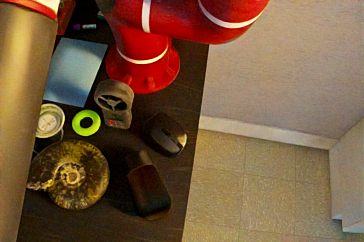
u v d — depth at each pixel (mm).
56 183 675
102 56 899
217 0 367
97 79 864
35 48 186
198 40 573
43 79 205
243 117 1689
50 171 679
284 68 1294
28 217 673
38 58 191
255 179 1715
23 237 650
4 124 179
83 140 775
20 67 179
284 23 1084
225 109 1647
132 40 720
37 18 181
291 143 1832
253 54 1254
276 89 1429
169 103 844
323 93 1392
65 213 686
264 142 1828
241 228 1581
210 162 1746
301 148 1826
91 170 696
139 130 800
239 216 1611
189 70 901
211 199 1646
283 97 1473
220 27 480
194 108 842
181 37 578
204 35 543
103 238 667
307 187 1710
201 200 1640
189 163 767
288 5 1012
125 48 759
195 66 909
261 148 1808
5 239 201
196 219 1590
